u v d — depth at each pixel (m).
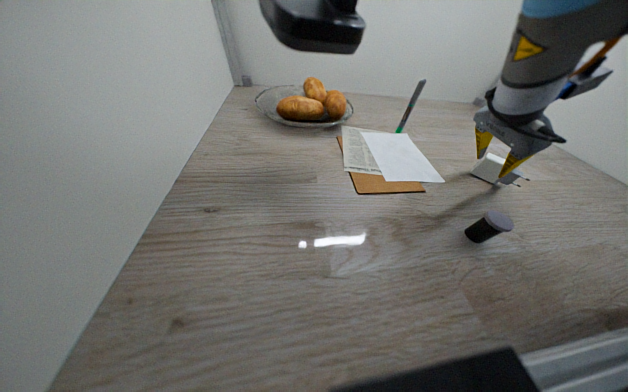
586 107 0.517
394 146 0.437
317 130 0.454
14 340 0.120
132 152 0.212
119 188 0.194
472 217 0.312
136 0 0.225
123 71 0.204
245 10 0.481
